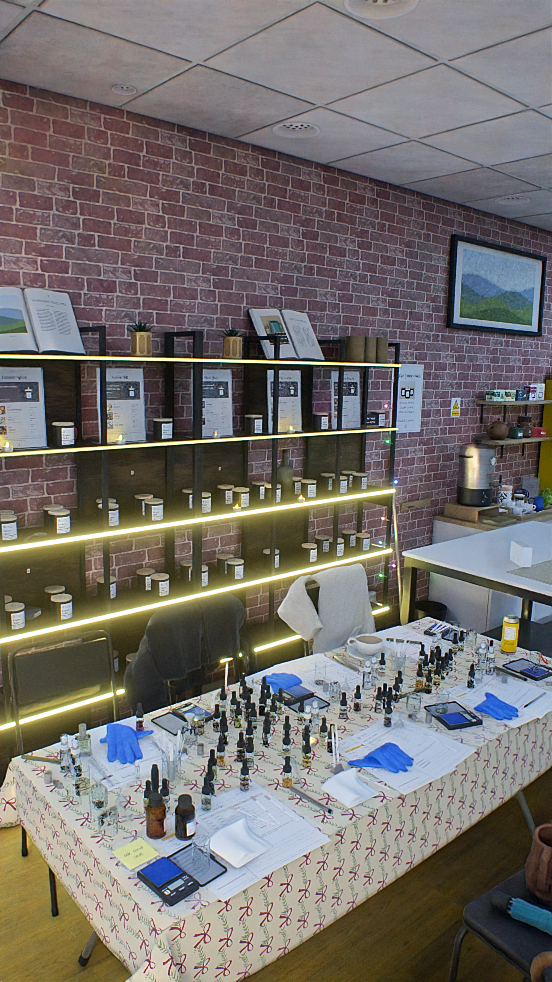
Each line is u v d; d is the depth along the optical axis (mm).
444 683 2422
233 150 3255
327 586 3300
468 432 4825
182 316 3209
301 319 3623
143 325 2870
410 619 3687
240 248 3363
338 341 3557
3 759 2918
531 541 3925
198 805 1710
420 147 3276
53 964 2077
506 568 3377
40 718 3005
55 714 3050
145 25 2115
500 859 2595
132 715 3345
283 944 1566
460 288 4514
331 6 1993
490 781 2088
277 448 3356
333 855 1636
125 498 3127
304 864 1570
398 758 1914
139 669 2783
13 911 2283
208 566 3517
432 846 1926
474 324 4670
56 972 2048
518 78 2437
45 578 2931
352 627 3434
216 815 1673
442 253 4367
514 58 2277
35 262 2734
